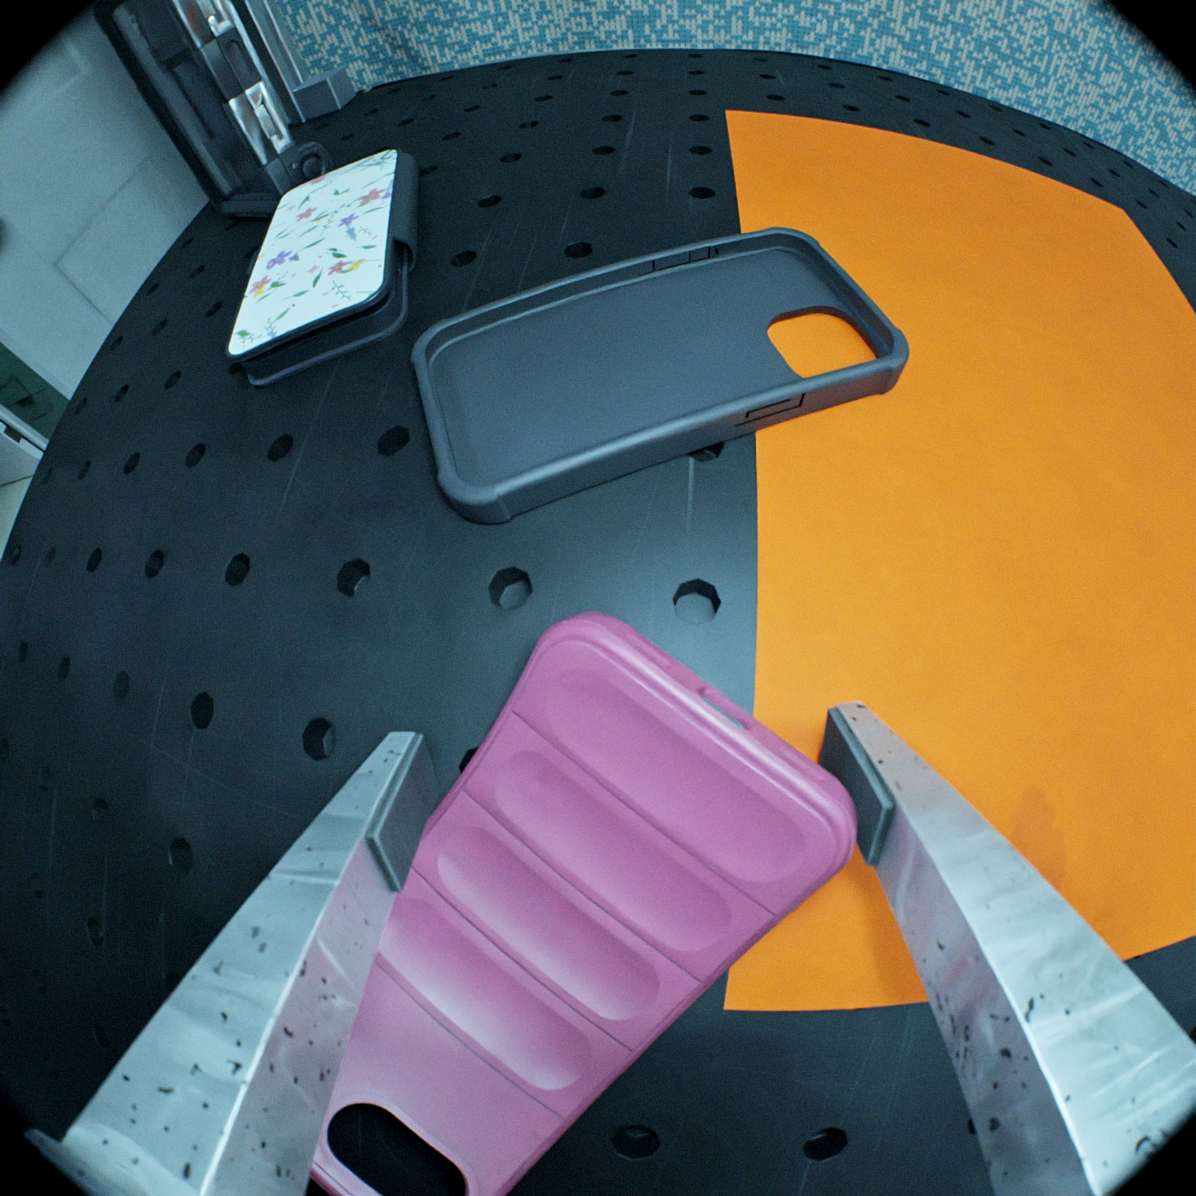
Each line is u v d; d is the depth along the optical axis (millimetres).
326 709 143
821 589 139
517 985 104
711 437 152
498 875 114
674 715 97
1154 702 114
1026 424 150
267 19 226
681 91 253
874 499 146
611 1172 93
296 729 142
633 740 103
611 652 102
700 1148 93
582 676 105
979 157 214
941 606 134
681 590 150
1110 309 166
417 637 148
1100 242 184
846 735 101
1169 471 137
